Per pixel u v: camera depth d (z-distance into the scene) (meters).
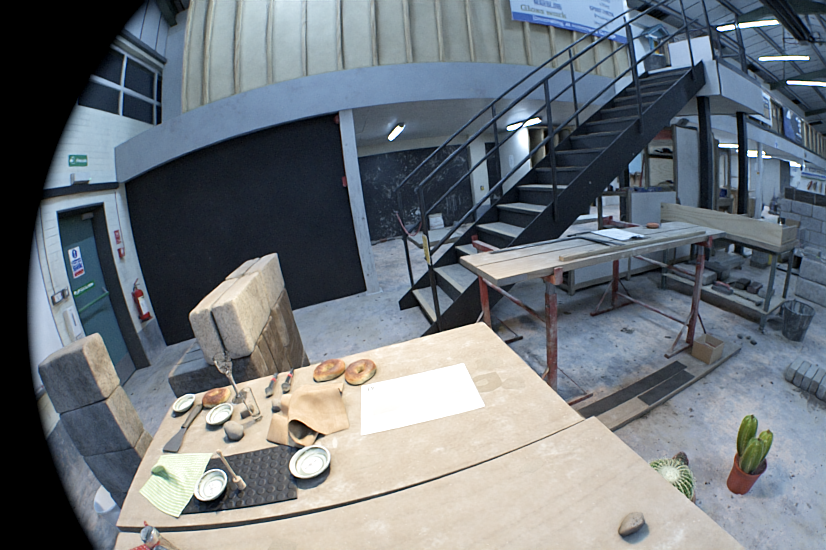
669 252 3.787
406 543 0.454
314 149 3.275
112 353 2.065
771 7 3.141
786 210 4.371
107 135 1.658
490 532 0.471
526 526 0.475
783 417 1.383
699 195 3.739
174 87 2.816
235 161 2.902
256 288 1.229
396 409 0.790
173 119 2.200
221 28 2.086
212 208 2.946
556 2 3.490
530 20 3.488
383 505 0.528
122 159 1.984
